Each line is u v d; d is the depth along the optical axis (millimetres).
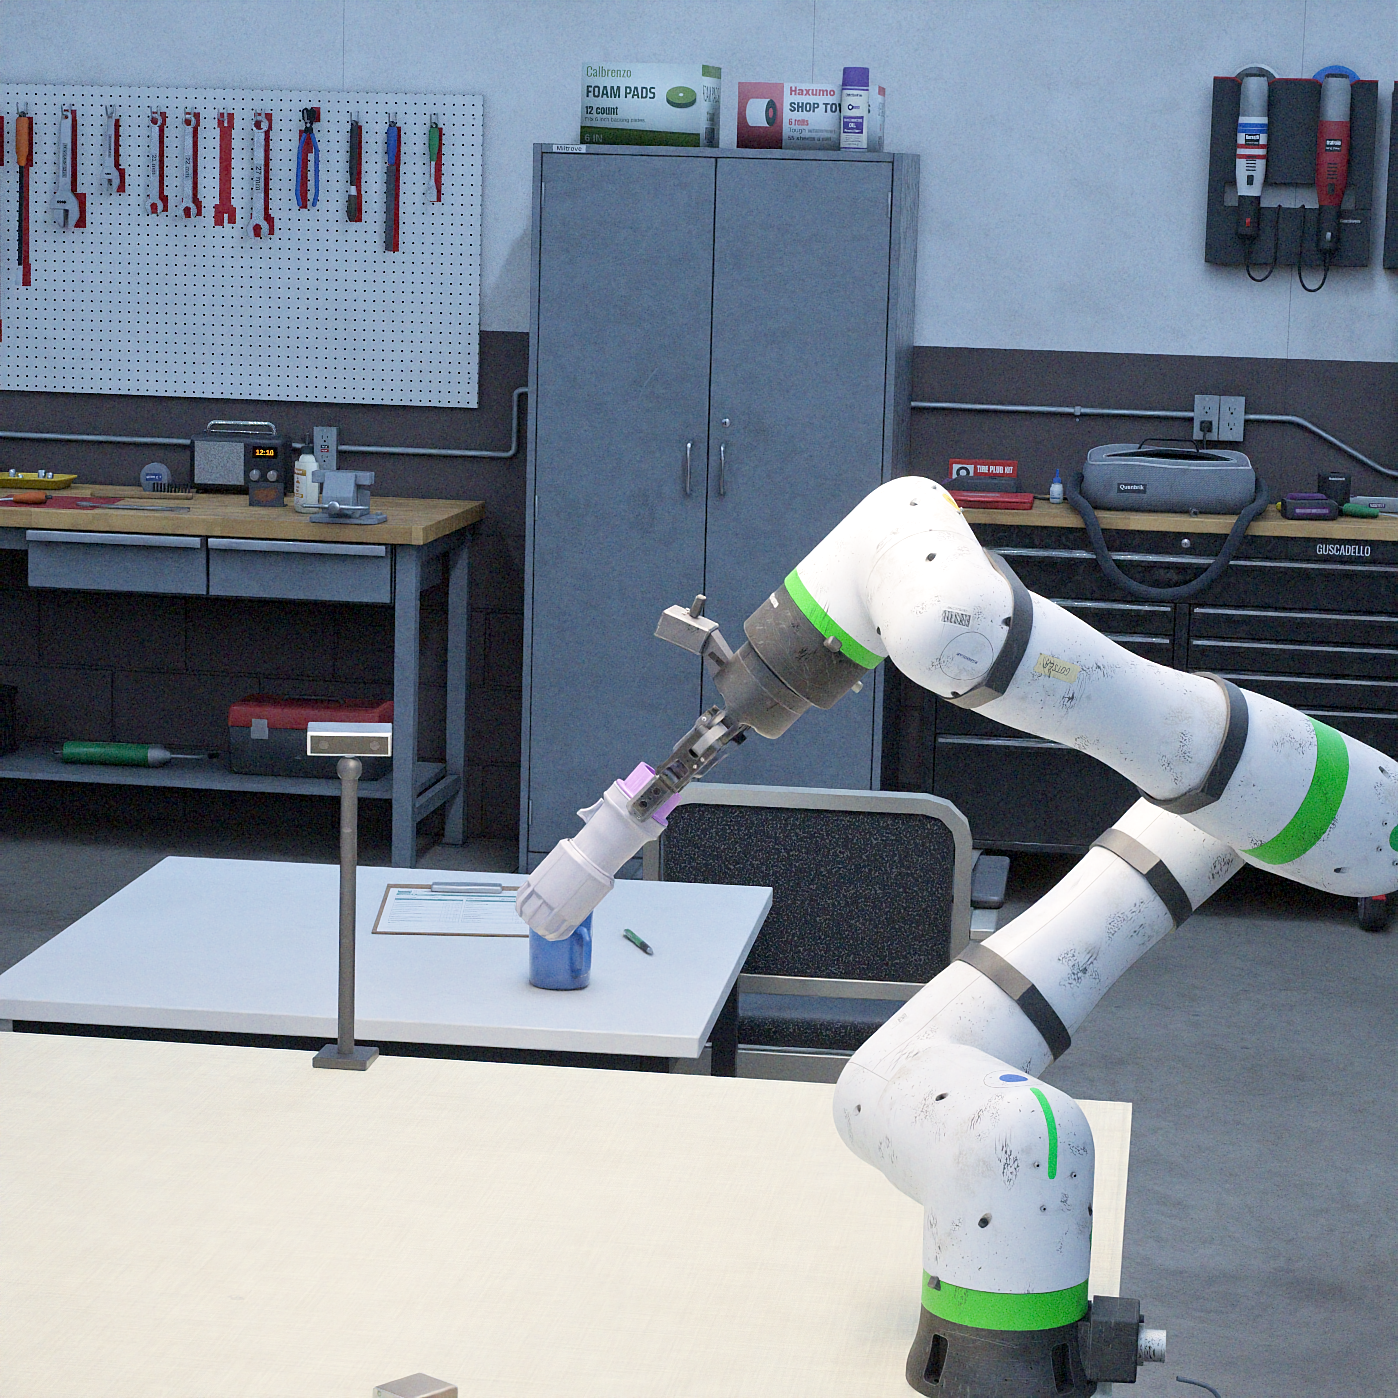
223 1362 2825
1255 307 8697
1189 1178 6237
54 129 9086
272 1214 3224
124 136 9060
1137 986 7717
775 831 5209
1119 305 8748
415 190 8963
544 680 8607
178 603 9233
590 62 8488
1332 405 8703
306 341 9064
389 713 8891
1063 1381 2787
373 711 8796
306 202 9010
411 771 8475
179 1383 2773
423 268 8989
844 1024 5313
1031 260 8765
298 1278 3042
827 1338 2924
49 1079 3673
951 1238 2767
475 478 9064
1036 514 8294
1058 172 8724
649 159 8383
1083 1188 2769
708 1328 2941
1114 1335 2786
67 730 9331
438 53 8920
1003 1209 2743
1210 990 7698
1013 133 8727
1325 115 8463
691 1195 3321
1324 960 8029
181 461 9179
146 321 9122
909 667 2680
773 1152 3475
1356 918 8502
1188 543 8258
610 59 8855
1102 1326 2786
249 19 8982
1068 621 2718
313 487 8565
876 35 8744
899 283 8364
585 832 2889
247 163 9020
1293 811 2796
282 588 8449
